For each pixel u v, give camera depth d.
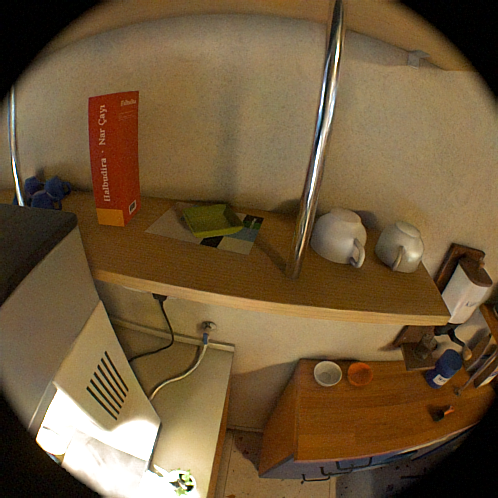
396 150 0.420
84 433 0.423
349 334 0.705
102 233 0.399
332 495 0.878
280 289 0.337
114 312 0.777
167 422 0.551
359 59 0.337
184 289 0.322
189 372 0.694
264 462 0.906
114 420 0.291
